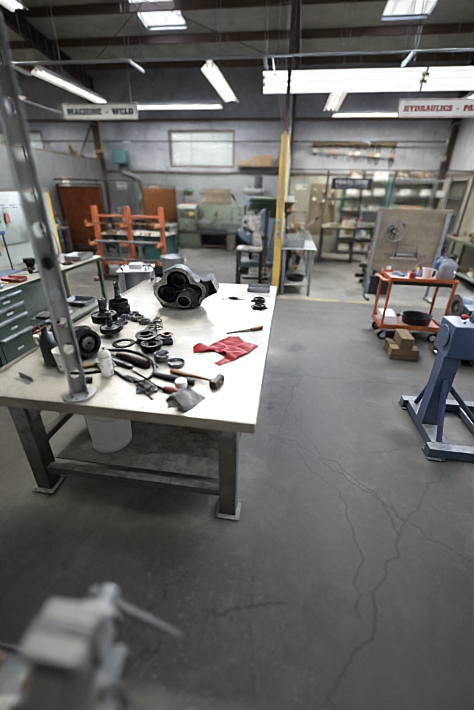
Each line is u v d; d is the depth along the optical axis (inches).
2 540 71.96
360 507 81.11
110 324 91.38
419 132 360.62
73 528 74.78
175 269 105.50
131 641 56.36
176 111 384.44
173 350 85.66
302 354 156.33
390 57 324.96
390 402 121.89
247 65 343.96
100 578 65.33
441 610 61.38
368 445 101.00
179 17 288.51
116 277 270.05
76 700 25.32
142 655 54.70
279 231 219.05
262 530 75.16
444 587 64.98
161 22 296.12
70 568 66.94
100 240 263.82
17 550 70.05
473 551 71.63
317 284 273.96
